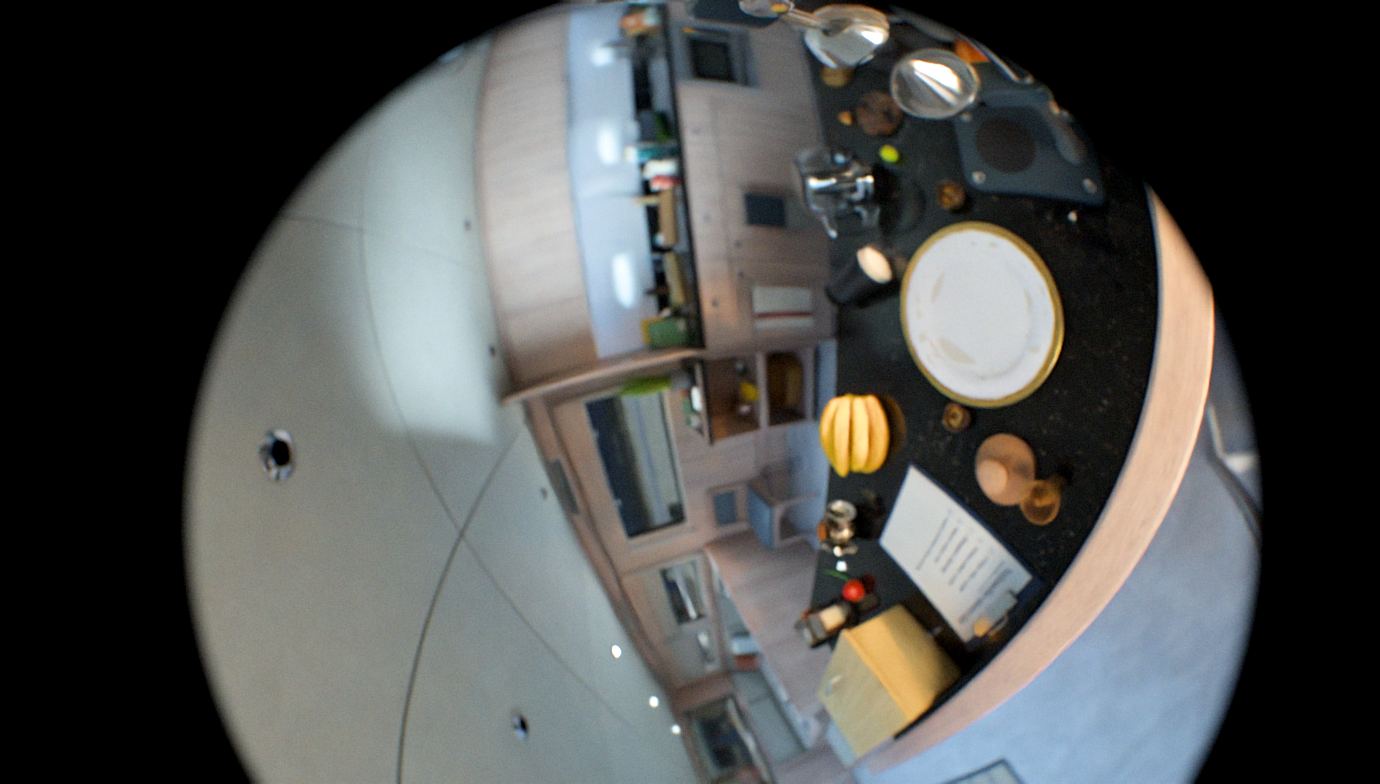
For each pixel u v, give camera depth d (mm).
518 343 1349
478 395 974
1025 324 225
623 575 2833
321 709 128
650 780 1530
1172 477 67
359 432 337
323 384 219
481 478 915
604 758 1089
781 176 992
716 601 3480
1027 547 325
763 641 2114
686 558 2947
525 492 1360
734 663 4330
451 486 704
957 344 336
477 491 867
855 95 172
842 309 532
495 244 974
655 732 2346
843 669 638
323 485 238
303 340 139
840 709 700
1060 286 156
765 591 2475
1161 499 82
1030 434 283
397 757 226
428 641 444
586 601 1921
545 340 1405
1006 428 317
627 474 4571
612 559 2615
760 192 1033
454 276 716
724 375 2147
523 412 1574
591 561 2488
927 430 459
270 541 114
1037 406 260
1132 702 354
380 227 229
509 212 894
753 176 968
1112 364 137
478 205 781
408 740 271
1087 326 149
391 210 235
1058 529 270
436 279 589
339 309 210
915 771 1882
